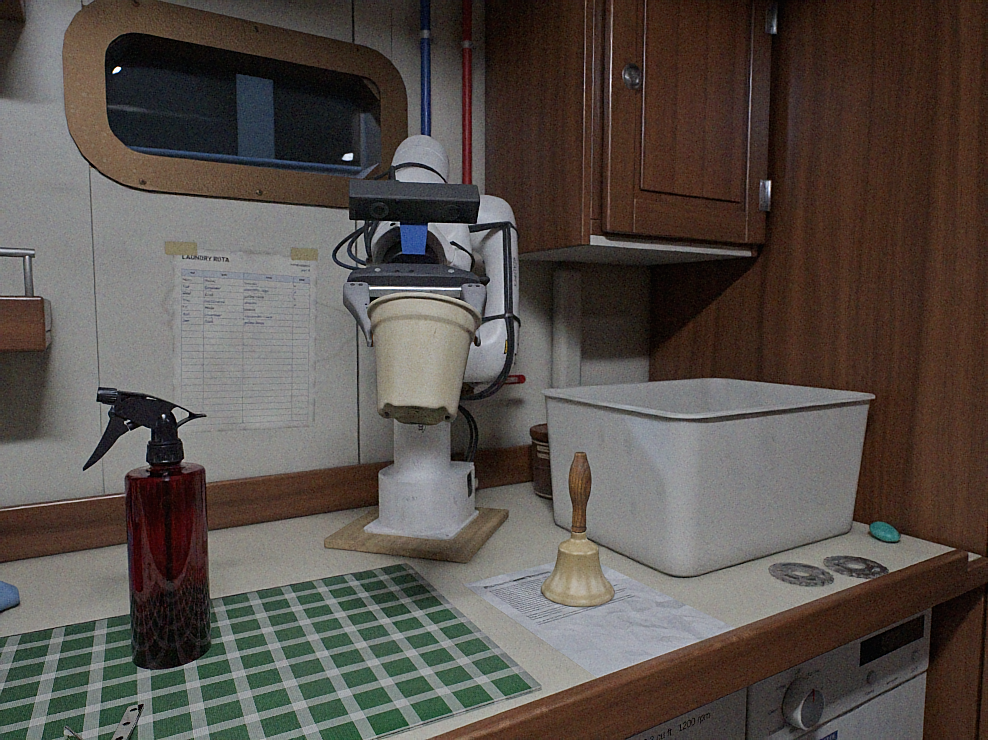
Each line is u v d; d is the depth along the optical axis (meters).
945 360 0.915
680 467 0.772
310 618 0.683
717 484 0.793
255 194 0.967
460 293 0.658
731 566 0.834
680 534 0.784
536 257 1.165
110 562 0.841
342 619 0.681
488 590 0.759
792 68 1.092
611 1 0.922
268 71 1.019
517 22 1.061
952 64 0.893
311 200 1.009
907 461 0.962
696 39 1.011
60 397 0.868
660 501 0.796
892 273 0.970
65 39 0.838
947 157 0.903
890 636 0.857
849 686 0.817
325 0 1.006
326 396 1.050
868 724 0.854
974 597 0.896
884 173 0.974
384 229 0.710
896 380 0.971
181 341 0.936
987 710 0.891
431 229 0.718
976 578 0.841
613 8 0.923
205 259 0.944
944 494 0.922
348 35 1.028
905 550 0.893
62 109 0.847
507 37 1.087
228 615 0.689
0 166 0.819
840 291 1.038
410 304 0.510
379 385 0.516
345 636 0.645
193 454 0.956
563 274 1.227
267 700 0.538
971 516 0.895
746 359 1.191
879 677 0.852
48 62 0.836
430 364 0.505
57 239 0.854
